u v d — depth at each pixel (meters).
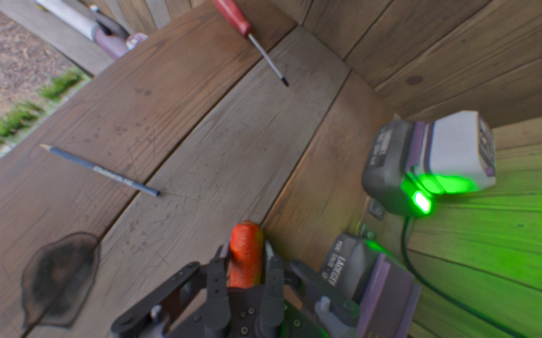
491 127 0.208
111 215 0.134
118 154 0.143
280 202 0.184
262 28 0.219
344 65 0.259
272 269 0.094
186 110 0.169
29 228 0.112
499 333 0.119
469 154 0.127
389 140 0.211
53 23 0.473
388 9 0.177
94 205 0.131
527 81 0.154
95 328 0.115
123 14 0.484
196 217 0.156
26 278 0.106
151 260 0.138
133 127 0.151
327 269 0.174
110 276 0.126
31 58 0.751
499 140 0.195
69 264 0.117
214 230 0.159
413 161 0.177
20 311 0.102
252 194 0.176
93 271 0.122
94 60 0.501
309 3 0.223
